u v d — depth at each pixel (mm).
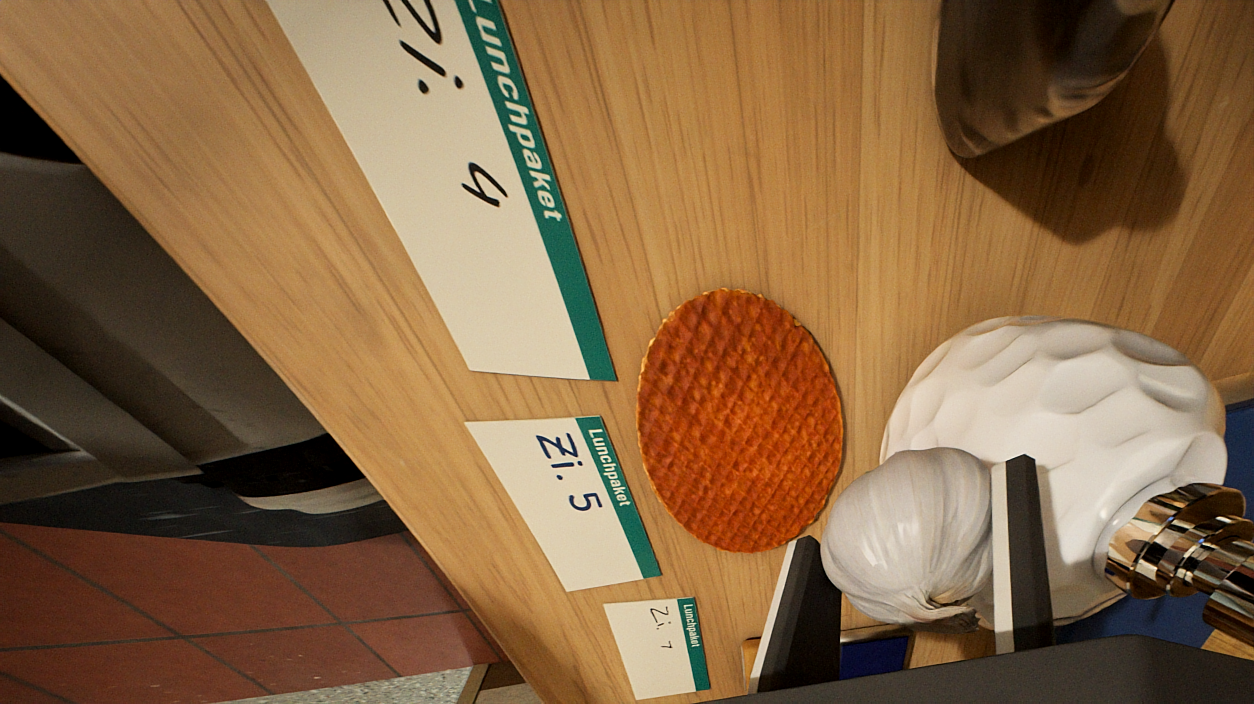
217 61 140
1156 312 242
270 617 954
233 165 148
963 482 102
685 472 214
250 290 160
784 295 189
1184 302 244
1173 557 124
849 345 206
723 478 220
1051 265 214
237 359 334
